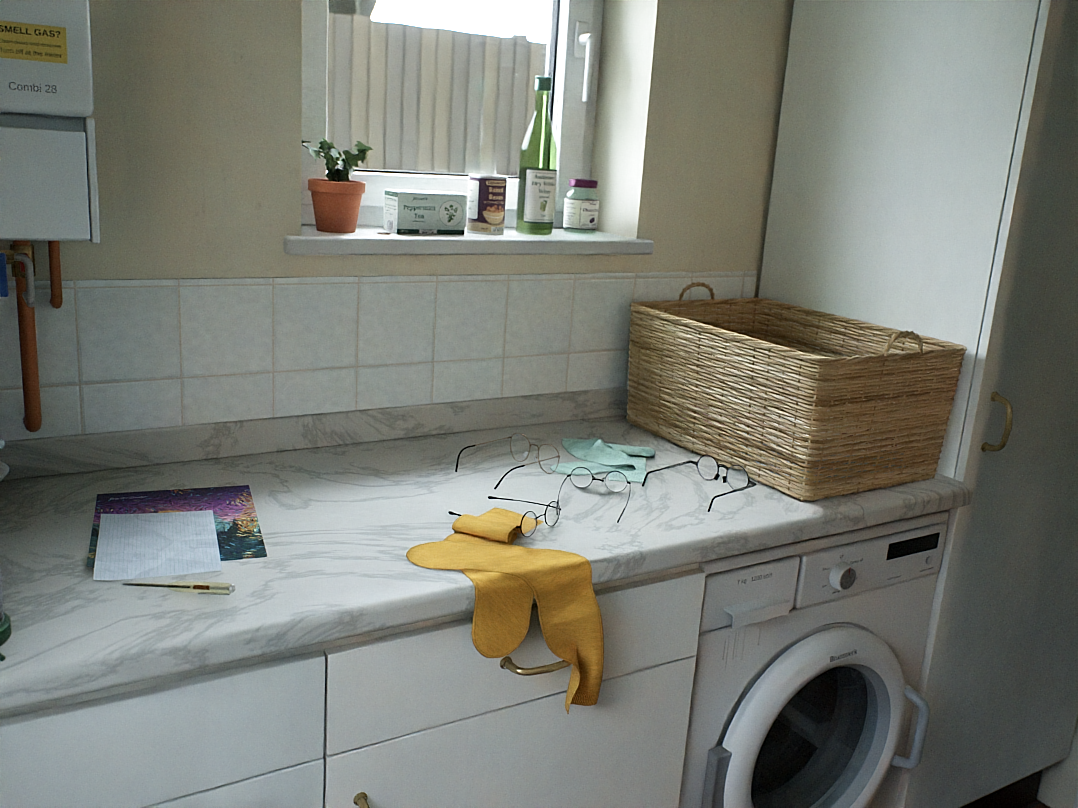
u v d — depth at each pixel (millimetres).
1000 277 1702
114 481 1513
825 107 1998
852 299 1977
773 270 2156
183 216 1542
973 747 2052
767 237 2164
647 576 1461
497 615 1273
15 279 1395
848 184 1963
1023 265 1727
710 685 1587
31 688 989
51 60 1139
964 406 1778
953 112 1752
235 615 1128
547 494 1584
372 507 1479
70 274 1478
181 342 1580
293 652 1183
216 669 1136
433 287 1790
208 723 1127
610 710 1463
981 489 1831
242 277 1613
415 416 1823
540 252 1871
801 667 1633
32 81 1135
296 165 1614
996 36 1672
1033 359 1815
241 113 1549
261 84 1554
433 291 1792
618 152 2040
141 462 1582
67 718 1041
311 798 1226
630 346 1977
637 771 1528
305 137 1767
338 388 1742
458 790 1347
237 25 1514
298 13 1557
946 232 1782
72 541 1293
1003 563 1935
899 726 1821
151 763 1103
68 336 1491
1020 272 1728
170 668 1060
